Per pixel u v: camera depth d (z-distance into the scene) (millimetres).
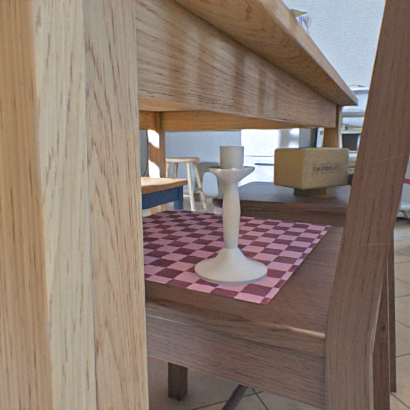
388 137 265
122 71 233
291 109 698
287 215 953
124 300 251
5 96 125
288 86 665
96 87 213
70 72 131
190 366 387
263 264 465
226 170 409
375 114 266
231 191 431
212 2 309
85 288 145
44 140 123
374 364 659
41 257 127
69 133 132
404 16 250
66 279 136
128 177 246
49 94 123
